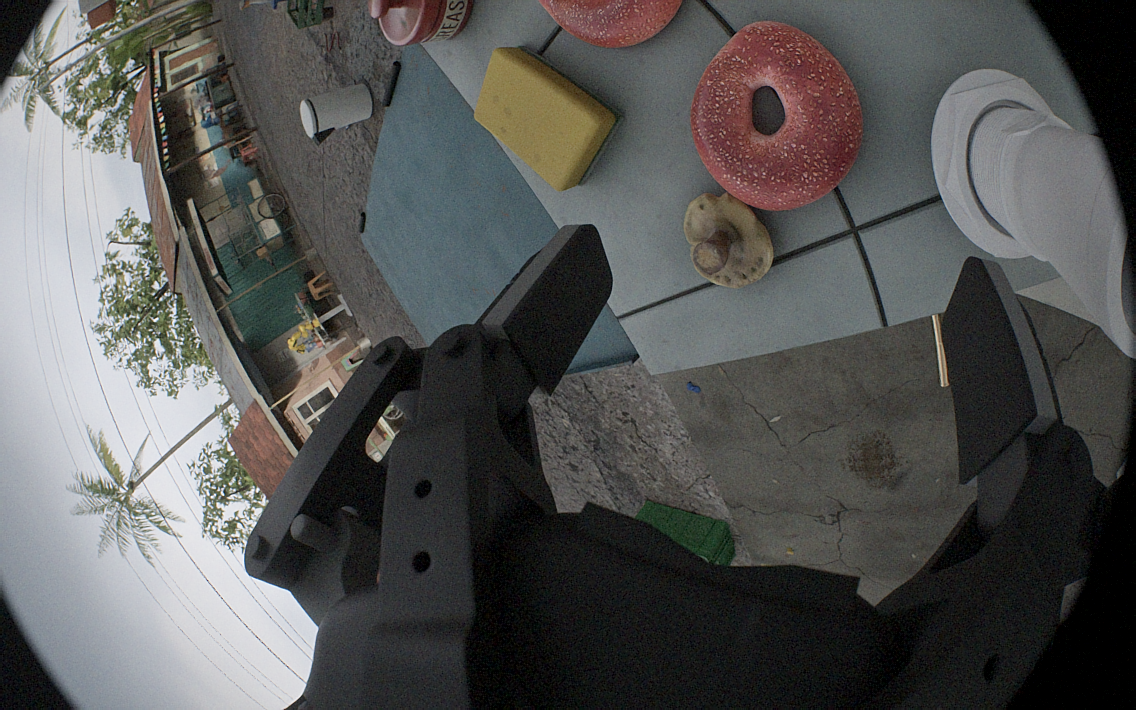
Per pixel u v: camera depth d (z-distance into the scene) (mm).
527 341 69
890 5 51
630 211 231
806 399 983
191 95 5798
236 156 6184
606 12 131
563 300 76
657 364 294
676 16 128
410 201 468
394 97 355
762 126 139
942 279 102
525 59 185
